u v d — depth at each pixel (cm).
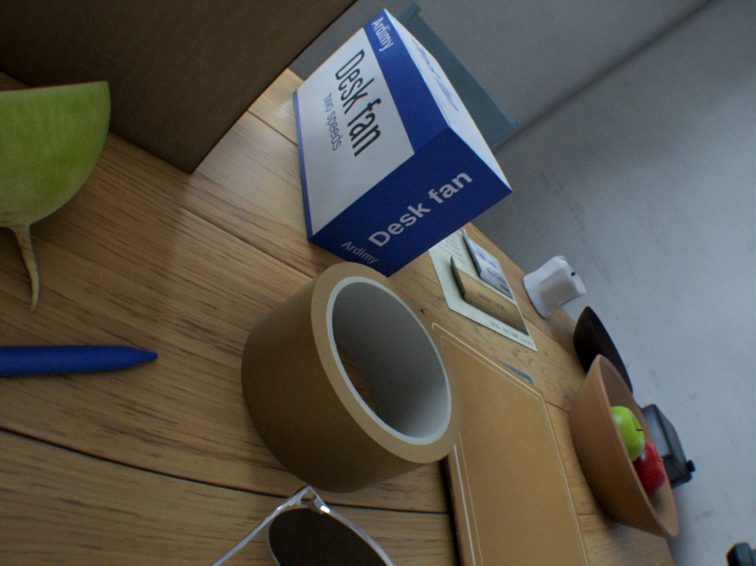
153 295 18.0
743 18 92.3
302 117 36.7
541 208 118.0
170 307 18.4
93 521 11.4
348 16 100.9
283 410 17.7
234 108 20.9
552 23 106.7
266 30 18.0
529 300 66.7
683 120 96.4
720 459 66.1
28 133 9.6
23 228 13.1
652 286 89.0
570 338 76.7
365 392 25.7
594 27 107.8
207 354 18.7
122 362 14.6
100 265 16.5
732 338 72.8
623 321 90.8
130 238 18.4
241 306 21.8
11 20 14.4
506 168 132.6
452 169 26.6
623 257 96.4
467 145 25.4
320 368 16.7
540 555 28.8
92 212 17.3
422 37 75.9
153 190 21.0
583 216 108.0
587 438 46.7
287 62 19.6
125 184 19.5
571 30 108.5
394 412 24.5
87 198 17.4
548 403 49.6
